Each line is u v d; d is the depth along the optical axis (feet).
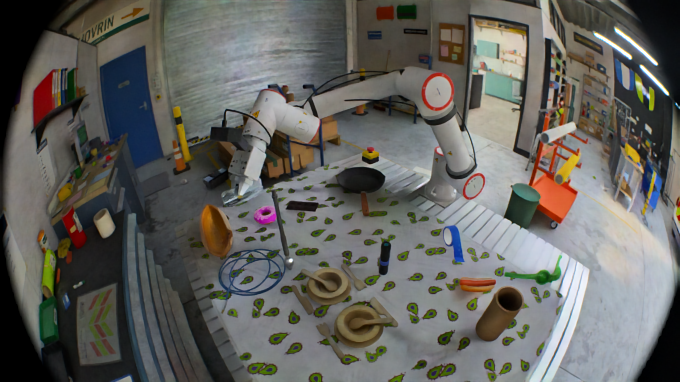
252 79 14.076
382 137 13.047
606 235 5.909
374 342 1.978
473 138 13.218
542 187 8.039
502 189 8.794
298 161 9.165
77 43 3.351
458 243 2.813
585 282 2.098
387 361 1.851
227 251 2.726
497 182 9.229
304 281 2.616
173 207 8.307
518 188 6.759
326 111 2.608
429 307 2.283
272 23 13.038
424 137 13.094
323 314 2.280
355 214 3.550
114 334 1.508
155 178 10.336
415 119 14.883
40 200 2.085
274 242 3.114
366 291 2.496
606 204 7.528
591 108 15.482
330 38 15.921
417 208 3.622
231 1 10.695
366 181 4.225
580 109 17.645
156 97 10.688
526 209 6.405
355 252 2.959
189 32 10.193
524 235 3.005
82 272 2.061
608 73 12.031
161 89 10.850
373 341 1.986
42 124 1.849
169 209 8.203
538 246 2.795
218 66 12.355
